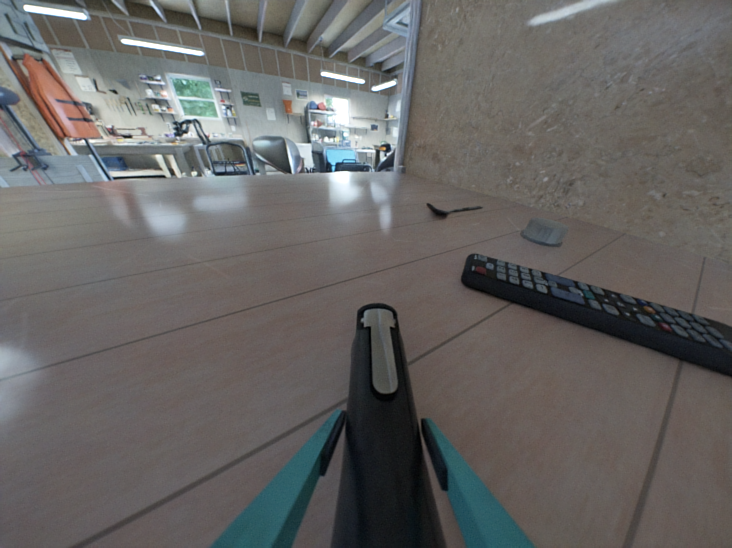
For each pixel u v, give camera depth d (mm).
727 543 66
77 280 172
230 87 4797
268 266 207
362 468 61
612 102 341
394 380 80
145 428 89
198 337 132
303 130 6021
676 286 217
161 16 3630
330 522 70
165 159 4886
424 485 60
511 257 254
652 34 287
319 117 6046
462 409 104
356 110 6442
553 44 387
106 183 483
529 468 85
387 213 380
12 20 1119
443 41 587
